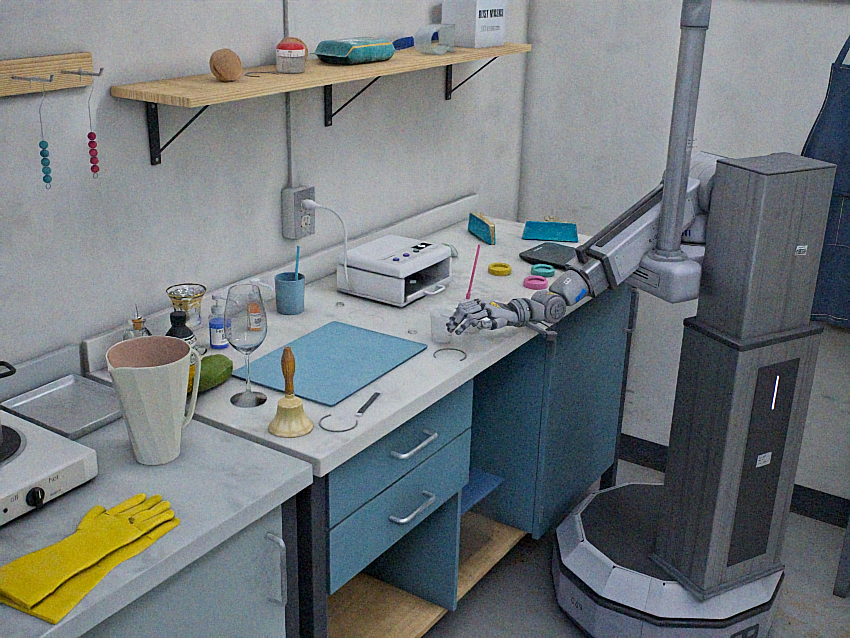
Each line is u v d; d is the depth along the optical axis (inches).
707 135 120.66
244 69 86.50
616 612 98.65
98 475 64.50
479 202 128.69
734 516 93.52
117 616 55.75
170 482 63.91
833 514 125.65
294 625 71.17
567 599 104.30
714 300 89.14
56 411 72.51
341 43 90.15
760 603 98.55
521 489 107.39
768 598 99.17
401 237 102.36
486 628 105.50
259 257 94.64
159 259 83.89
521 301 86.50
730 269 86.84
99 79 74.74
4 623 50.56
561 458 108.90
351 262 96.08
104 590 53.31
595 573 100.88
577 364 106.78
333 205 102.63
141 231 81.53
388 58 94.14
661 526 99.21
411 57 97.91
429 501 81.72
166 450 65.68
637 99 124.21
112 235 79.07
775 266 85.91
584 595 101.38
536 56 130.07
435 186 118.70
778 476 94.71
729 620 96.72
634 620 97.81
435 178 118.30
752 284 85.21
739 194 84.58
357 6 98.80
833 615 108.83
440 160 118.37
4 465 60.60
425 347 85.13
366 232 108.70
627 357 120.09
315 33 94.36
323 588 73.38
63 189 74.19
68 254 75.87
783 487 95.86
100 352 79.54
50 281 75.01
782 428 92.51
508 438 106.35
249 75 82.28
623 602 98.14
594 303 107.07
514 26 126.34
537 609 108.69
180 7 79.81
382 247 98.94
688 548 96.11
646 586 97.80
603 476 125.96
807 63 112.00
